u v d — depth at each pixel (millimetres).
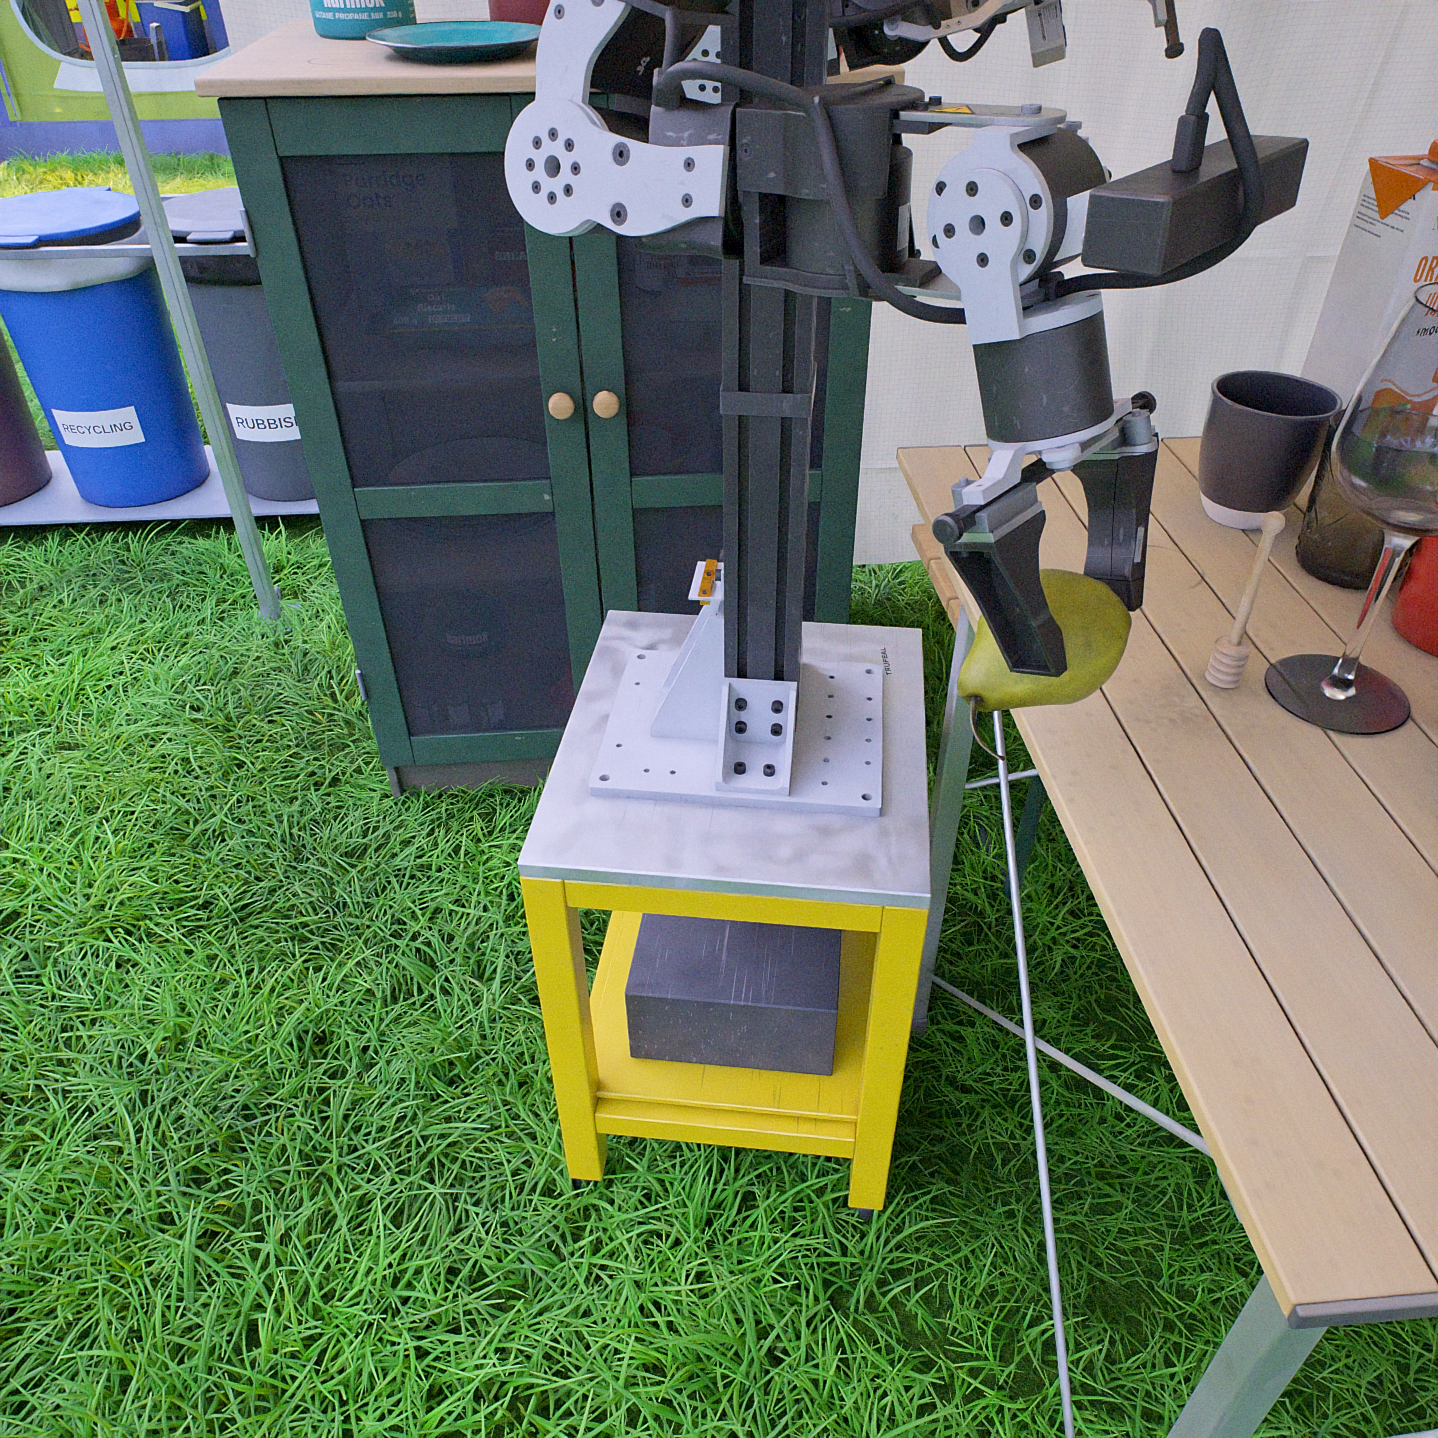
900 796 936
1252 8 1548
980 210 452
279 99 1068
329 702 1788
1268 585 764
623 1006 1166
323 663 1870
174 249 1617
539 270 1182
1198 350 1848
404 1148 1178
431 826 1564
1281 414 824
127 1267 1072
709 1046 1090
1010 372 482
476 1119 1206
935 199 469
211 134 4698
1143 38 1561
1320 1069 467
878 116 464
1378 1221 415
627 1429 980
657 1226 1101
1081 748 628
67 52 5097
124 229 2126
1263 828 578
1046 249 451
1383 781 606
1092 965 1395
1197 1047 474
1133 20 1539
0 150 4659
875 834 901
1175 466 907
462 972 1369
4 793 1626
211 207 1978
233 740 1729
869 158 472
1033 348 473
